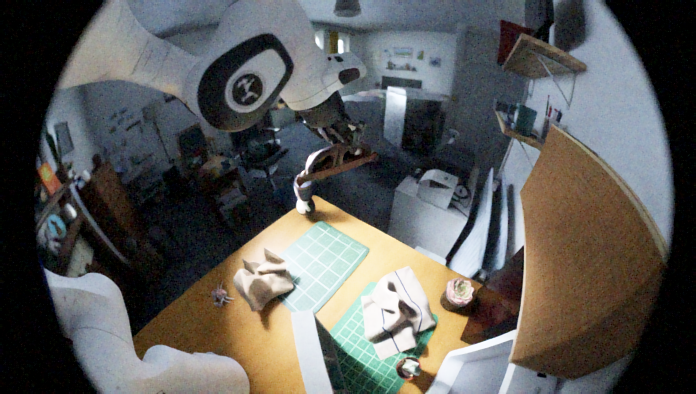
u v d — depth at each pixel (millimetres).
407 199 961
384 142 3100
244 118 147
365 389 255
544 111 476
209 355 233
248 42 105
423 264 512
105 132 741
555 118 314
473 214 1020
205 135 2448
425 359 302
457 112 1833
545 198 189
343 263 520
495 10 993
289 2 103
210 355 237
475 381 175
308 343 174
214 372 175
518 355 88
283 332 357
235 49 102
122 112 920
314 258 531
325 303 426
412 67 3977
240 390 199
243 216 1547
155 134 1624
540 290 120
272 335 346
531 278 151
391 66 4247
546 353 58
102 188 541
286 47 140
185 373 109
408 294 438
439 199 847
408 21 2592
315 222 651
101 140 709
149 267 908
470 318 349
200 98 107
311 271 497
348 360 311
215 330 322
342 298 439
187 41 1278
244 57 106
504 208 641
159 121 1600
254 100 141
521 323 120
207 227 1547
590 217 74
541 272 135
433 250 1024
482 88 1474
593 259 55
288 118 4136
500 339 164
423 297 429
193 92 106
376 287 459
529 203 249
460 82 1597
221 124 137
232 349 294
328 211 695
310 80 192
